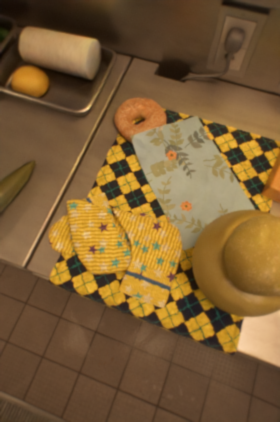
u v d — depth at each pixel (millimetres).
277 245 283
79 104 557
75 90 569
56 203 489
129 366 1113
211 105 553
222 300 352
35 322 1172
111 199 486
